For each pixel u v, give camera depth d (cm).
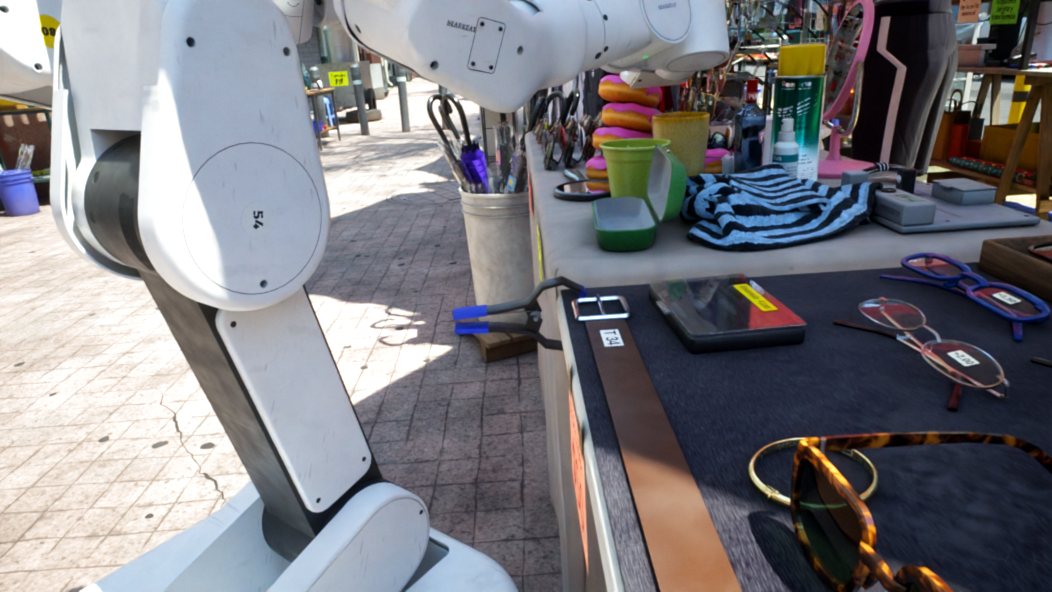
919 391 41.3
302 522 74.1
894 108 200.1
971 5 307.2
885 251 68.1
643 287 61.8
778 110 92.9
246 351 62.7
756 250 69.8
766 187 83.6
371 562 74.9
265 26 53.4
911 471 34.0
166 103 48.8
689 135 92.9
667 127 93.3
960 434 30.4
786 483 33.7
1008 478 33.0
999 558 28.1
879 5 199.6
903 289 57.3
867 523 24.4
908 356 45.7
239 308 56.0
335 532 72.6
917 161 220.8
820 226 74.3
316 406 70.3
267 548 82.1
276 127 55.6
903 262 57.8
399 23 49.5
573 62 63.2
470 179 211.8
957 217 73.2
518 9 55.3
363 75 1144.2
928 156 221.4
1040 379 41.7
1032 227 71.4
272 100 54.9
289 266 58.7
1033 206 363.3
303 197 58.7
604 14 64.5
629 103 104.5
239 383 63.5
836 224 73.2
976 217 72.7
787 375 44.3
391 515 76.2
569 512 82.6
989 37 351.8
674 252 71.0
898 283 58.7
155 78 50.8
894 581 22.7
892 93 199.5
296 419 68.5
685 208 78.1
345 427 73.9
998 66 302.9
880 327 50.4
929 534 29.7
